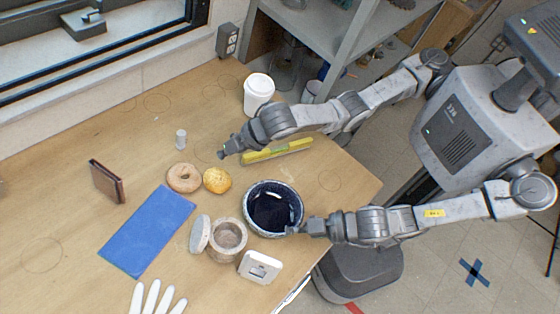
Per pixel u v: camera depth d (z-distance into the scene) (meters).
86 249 0.800
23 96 0.809
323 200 1.030
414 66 1.064
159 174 0.948
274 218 0.946
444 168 1.059
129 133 0.996
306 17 1.155
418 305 1.894
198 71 1.195
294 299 1.753
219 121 1.098
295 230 0.792
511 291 2.085
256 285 0.848
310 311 1.739
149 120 1.037
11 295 0.716
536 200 0.858
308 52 1.477
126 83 1.012
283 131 0.735
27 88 0.832
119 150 0.959
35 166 0.877
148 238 0.845
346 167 1.120
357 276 1.617
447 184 1.069
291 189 0.961
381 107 1.045
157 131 1.022
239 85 1.206
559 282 2.208
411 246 2.090
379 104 1.008
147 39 1.020
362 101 0.975
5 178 0.843
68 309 0.727
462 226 2.268
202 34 1.091
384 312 1.827
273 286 0.857
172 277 0.812
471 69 1.006
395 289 1.913
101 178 0.819
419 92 1.078
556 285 2.189
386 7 1.322
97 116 1.001
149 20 1.067
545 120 0.957
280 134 0.740
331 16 1.195
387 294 1.886
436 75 1.075
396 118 2.694
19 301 0.714
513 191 0.892
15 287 0.725
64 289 0.745
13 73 0.846
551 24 0.778
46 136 0.923
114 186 0.807
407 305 1.879
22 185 0.844
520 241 2.316
